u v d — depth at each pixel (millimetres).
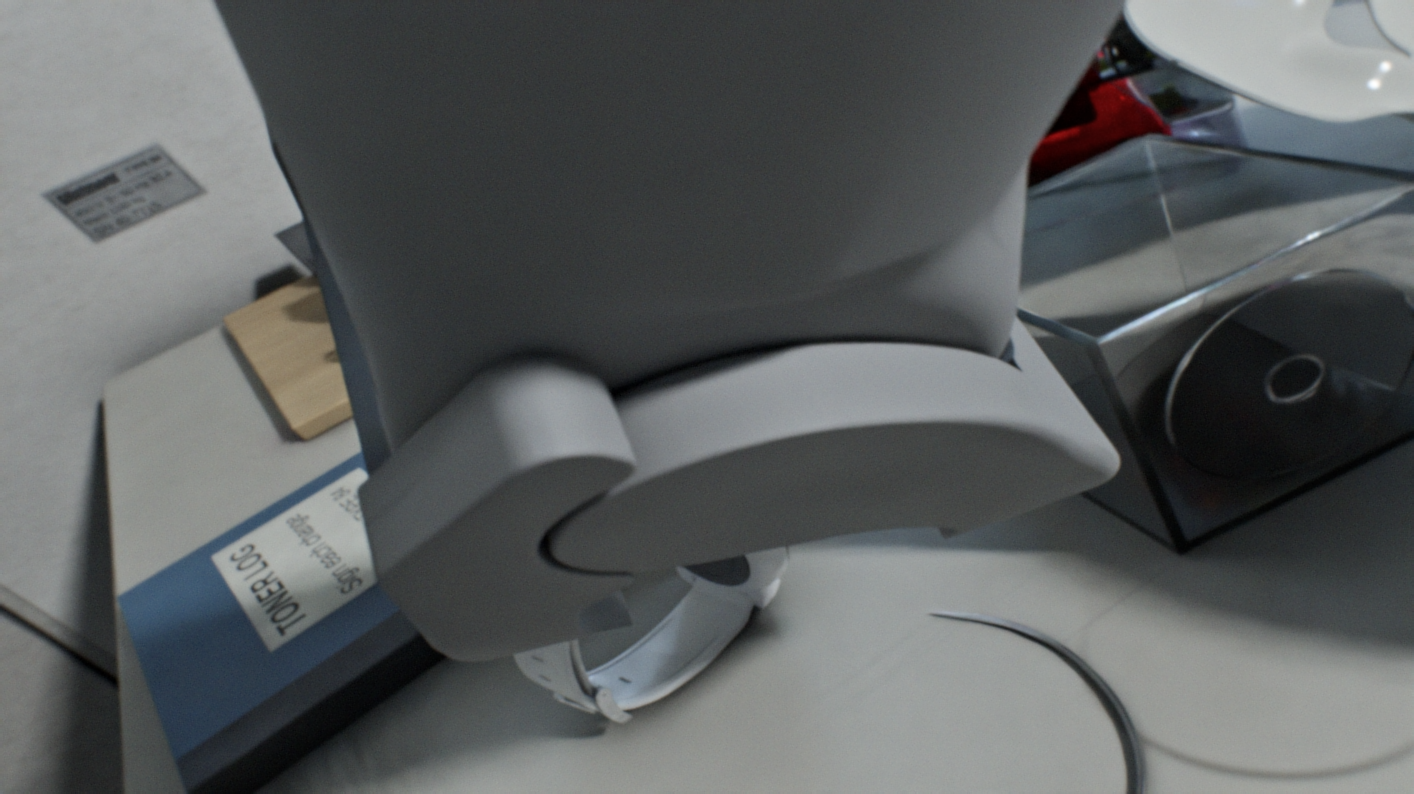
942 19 54
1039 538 252
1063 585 236
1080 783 194
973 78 60
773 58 54
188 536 447
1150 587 227
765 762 225
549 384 81
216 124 744
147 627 360
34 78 688
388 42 56
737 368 90
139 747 321
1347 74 299
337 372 530
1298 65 307
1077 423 120
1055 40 62
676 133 59
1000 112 66
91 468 788
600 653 276
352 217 79
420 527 88
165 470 530
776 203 66
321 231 87
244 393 593
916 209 73
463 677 290
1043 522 256
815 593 264
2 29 672
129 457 570
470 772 257
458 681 289
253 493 461
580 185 64
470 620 117
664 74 54
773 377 89
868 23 52
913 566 260
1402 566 208
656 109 57
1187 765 189
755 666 250
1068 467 122
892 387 93
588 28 52
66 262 733
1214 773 186
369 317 88
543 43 53
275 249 790
